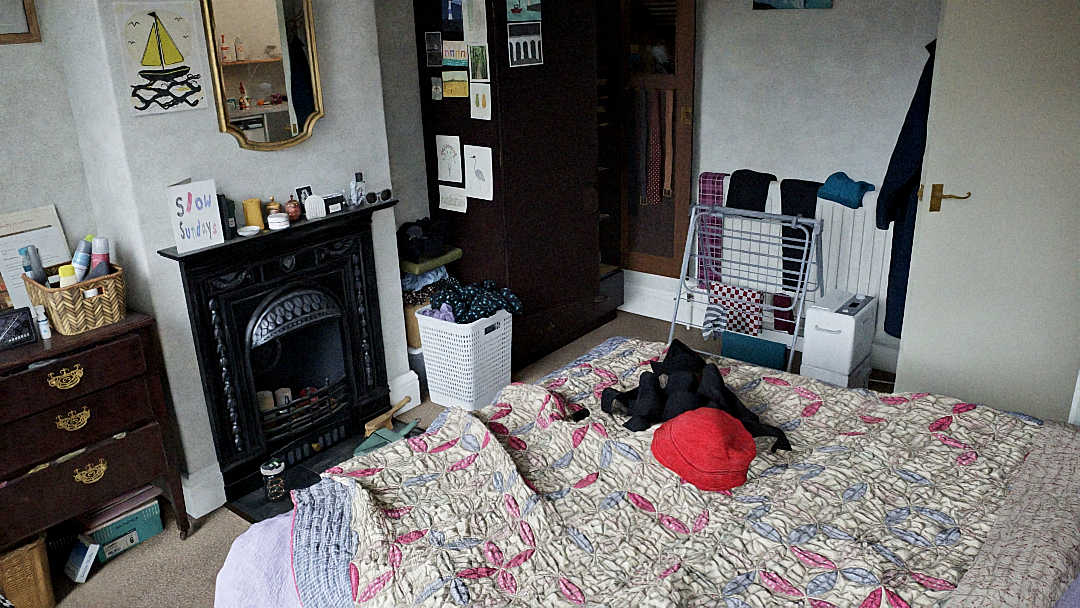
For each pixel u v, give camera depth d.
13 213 2.525
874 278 3.673
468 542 1.707
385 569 1.621
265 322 2.915
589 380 2.455
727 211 3.693
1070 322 2.978
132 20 2.395
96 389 2.377
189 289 2.675
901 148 2.855
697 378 2.403
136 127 2.472
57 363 2.273
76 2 2.376
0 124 2.450
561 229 3.840
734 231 3.769
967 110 2.698
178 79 2.544
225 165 2.734
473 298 3.587
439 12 3.525
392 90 3.653
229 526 2.829
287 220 2.807
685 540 1.689
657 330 4.428
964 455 1.895
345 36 3.014
